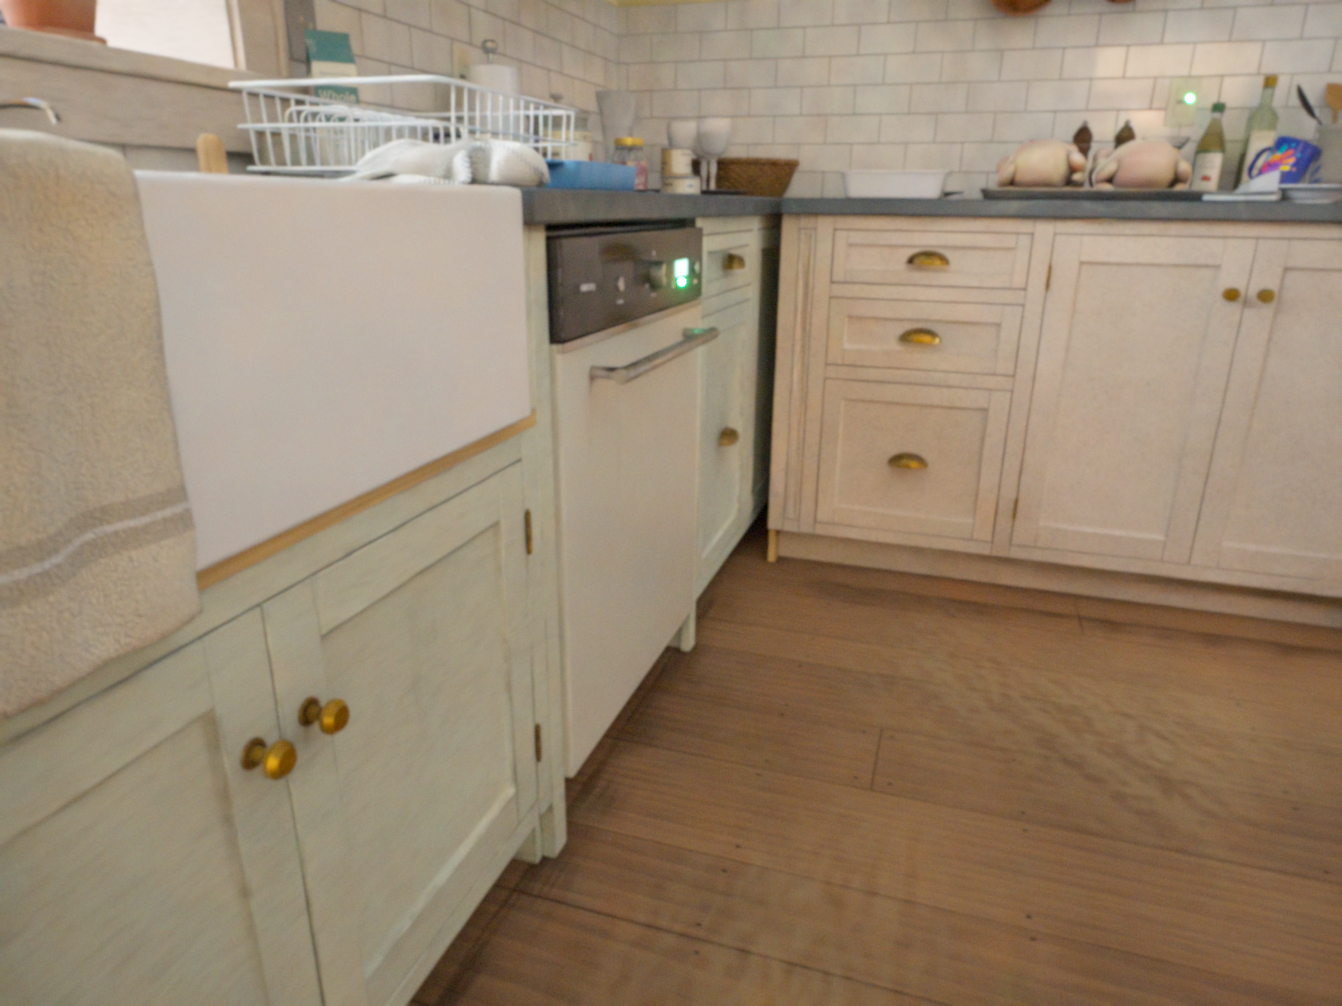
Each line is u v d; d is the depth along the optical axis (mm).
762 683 1744
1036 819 1367
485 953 1111
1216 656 1871
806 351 2120
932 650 1882
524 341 966
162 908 614
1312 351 1809
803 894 1213
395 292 739
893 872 1254
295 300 630
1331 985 1080
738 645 1893
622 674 1436
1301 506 1901
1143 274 1861
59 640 476
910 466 2098
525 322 964
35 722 501
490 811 1076
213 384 569
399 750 874
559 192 999
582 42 2414
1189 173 1888
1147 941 1142
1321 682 1773
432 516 869
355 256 686
